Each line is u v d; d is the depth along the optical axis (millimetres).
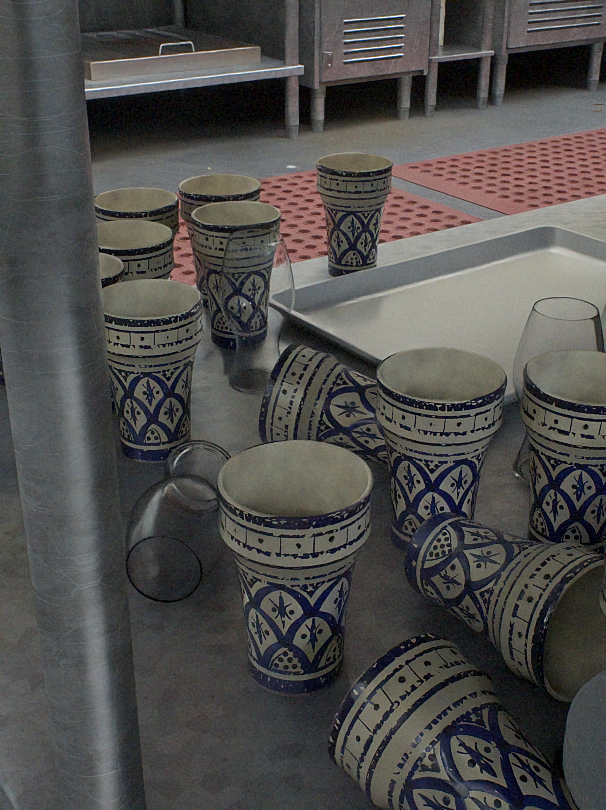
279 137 3029
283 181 2567
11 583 753
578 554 631
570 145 2924
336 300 1224
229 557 782
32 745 615
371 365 1081
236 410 991
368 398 866
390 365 768
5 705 644
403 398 714
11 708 642
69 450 432
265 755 609
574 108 3403
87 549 454
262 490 660
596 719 379
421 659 547
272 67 2902
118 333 840
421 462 736
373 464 903
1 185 385
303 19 2938
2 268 401
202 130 3103
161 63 2800
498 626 635
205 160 2793
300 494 667
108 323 840
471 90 3664
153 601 735
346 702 545
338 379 874
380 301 1235
